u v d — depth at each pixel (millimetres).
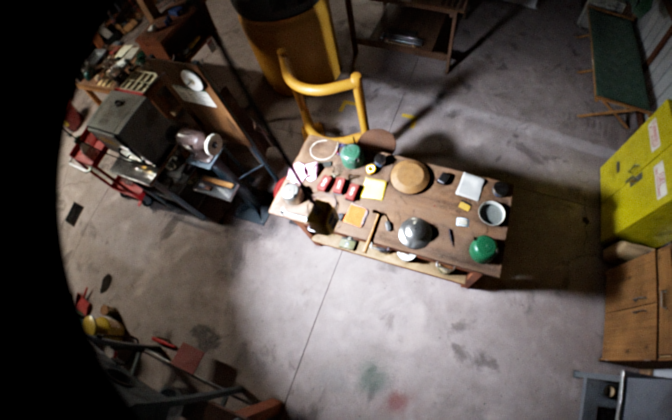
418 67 3825
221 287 2578
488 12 4409
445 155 3233
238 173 3098
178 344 2345
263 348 2370
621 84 3228
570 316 2518
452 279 2359
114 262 2631
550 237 2839
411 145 3285
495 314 2527
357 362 2348
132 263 2638
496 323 2495
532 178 3124
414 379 2300
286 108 3496
